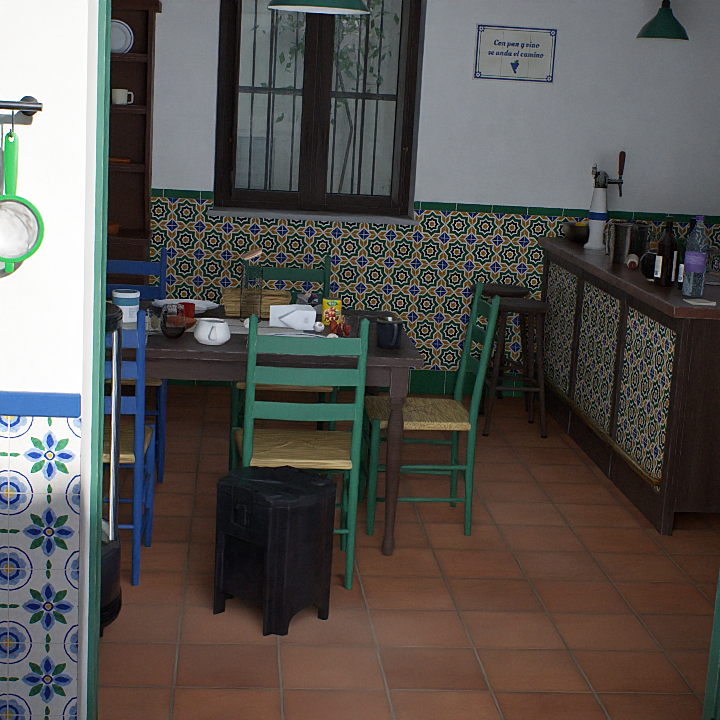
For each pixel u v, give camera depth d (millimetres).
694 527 5403
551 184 7379
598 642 4194
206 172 7202
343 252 7344
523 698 3772
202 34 7056
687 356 5138
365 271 7376
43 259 2423
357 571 4694
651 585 4720
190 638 4050
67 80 2363
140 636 4044
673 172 7426
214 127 7158
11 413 2456
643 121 7354
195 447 6166
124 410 4314
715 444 5220
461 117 7262
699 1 7249
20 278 2426
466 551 4964
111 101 7051
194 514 5211
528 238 7419
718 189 7468
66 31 2347
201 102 7126
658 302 5269
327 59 7327
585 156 7365
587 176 7388
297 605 4118
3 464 2482
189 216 7231
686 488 5246
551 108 7295
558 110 7301
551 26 7206
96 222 2591
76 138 2385
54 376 2467
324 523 4142
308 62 7321
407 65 6963
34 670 2568
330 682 3804
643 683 3914
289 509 4021
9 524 2506
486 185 7349
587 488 5865
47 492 2500
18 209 2369
